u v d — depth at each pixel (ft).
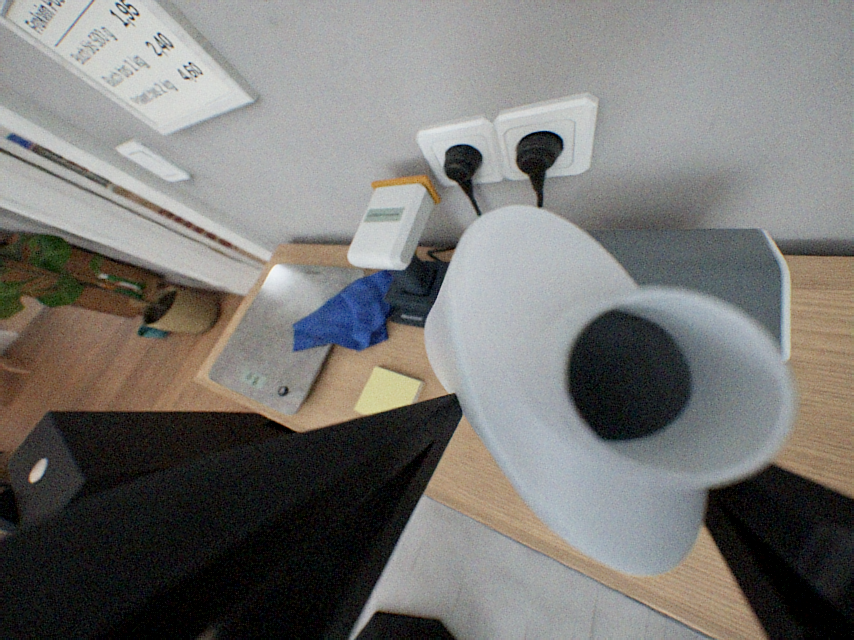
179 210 2.134
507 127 0.809
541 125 0.778
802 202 0.831
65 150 1.642
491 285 0.169
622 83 0.659
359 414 1.299
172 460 2.340
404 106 0.862
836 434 0.740
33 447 2.269
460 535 1.211
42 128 1.393
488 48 0.660
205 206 2.022
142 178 1.723
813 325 0.846
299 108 0.972
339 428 0.183
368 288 1.460
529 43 0.631
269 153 1.258
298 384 1.417
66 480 1.909
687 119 0.697
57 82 1.164
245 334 1.757
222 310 6.720
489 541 1.164
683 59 0.590
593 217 1.121
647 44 0.582
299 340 1.545
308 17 0.694
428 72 0.747
